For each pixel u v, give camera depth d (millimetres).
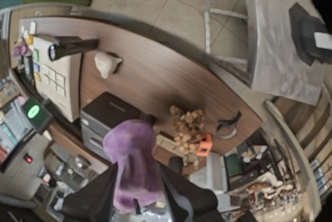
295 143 368
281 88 174
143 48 234
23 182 879
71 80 285
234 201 1190
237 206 1126
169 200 79
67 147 420
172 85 270
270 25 103
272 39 122
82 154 385
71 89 306
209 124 303
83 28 222
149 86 287
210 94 255
